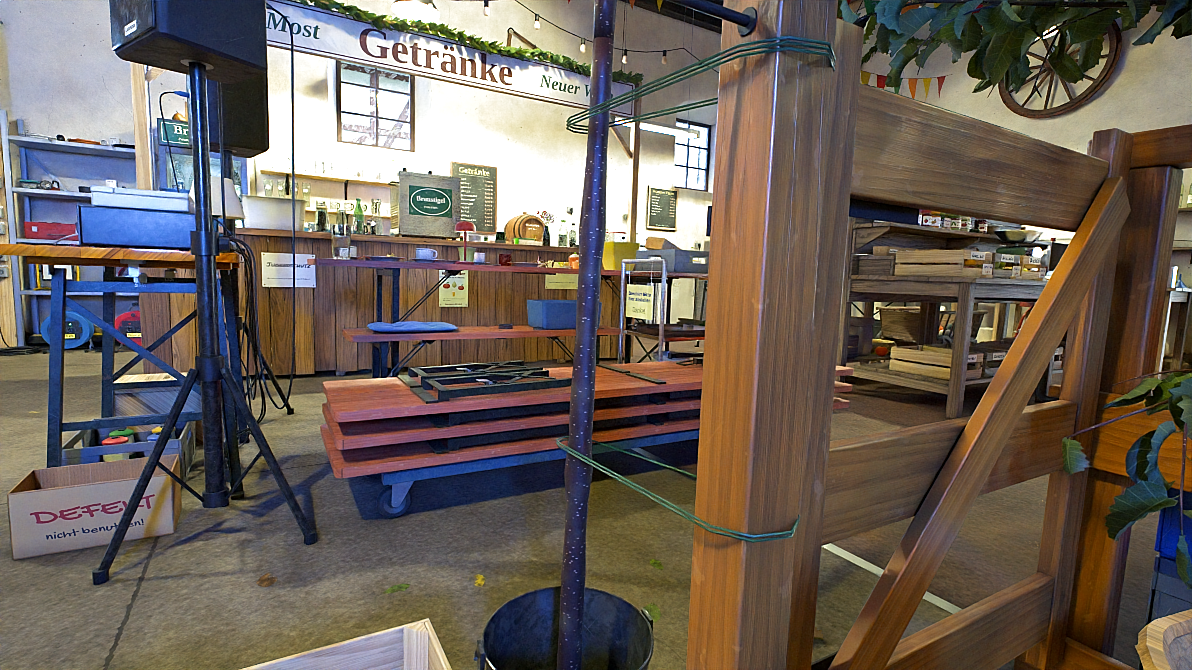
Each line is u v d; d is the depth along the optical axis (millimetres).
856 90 563
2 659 1052
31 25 4506
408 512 1742
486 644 777
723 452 517
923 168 638
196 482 1917
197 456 2170
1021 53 797
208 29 1297
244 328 2340
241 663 1063
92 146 4473
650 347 5924
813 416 586
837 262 578
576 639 775
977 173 694
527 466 2189
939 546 705
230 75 1468
